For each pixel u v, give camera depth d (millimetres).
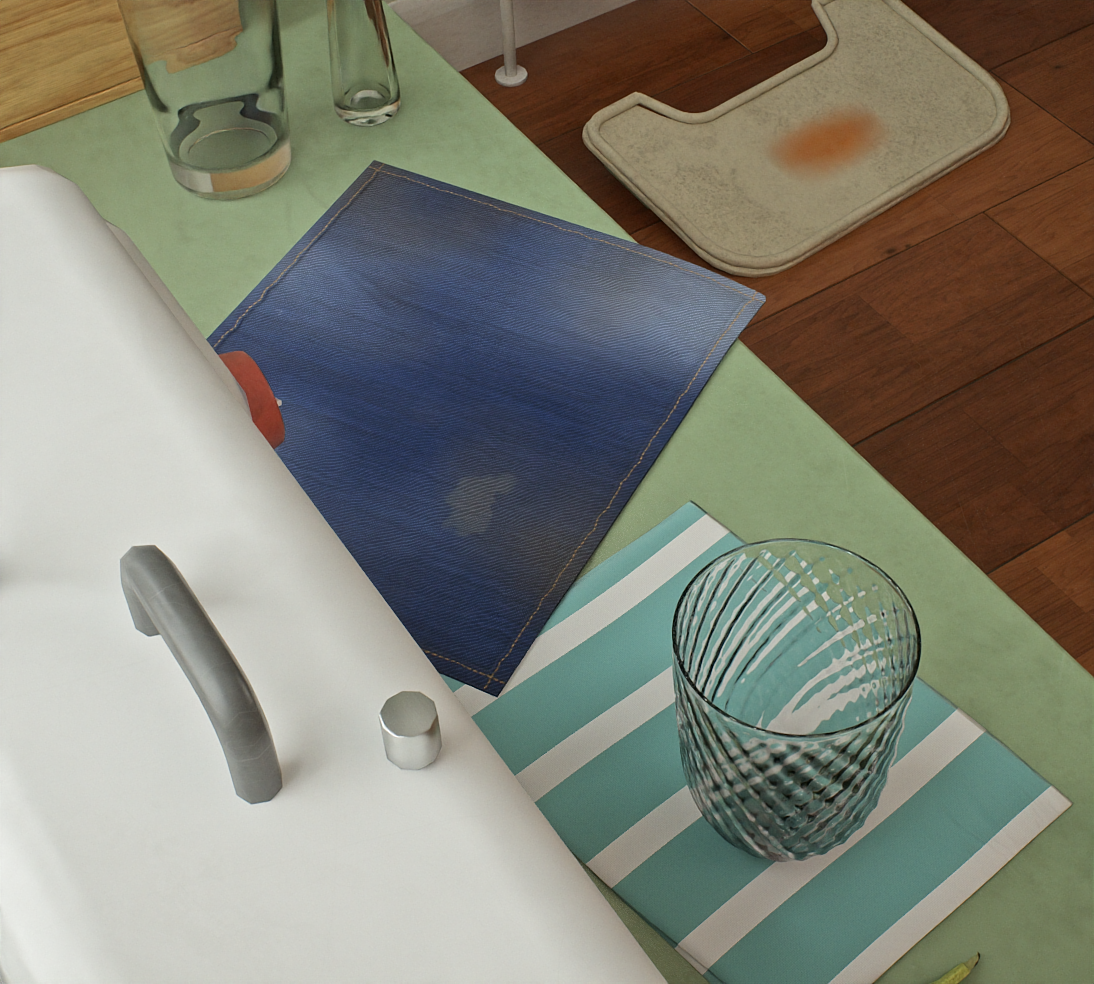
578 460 798
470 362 842
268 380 838
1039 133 2129
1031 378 1856
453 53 2229
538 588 749
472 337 853
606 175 2102
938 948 637
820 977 629
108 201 935
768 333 1913
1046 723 699
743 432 809
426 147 957
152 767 375
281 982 341
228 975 343
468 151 953
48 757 377
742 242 1991
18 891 360
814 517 774
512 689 716
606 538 770
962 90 2158
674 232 2029
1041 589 1670
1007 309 1926
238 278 891
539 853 362
